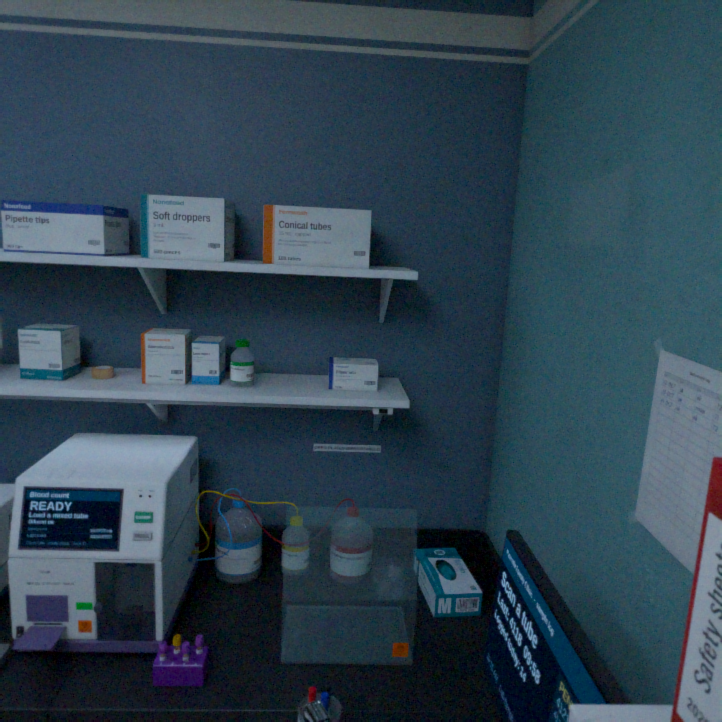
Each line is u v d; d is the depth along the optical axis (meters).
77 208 1.459
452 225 1.728
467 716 1.261
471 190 1.713
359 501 1.869
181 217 1.481
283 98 1.644
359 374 1.611
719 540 0.402
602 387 1.142
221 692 1.294
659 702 0.915
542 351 1.466
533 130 1.593
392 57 1.638
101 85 1.616
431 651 1.458
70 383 1.547
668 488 0.908
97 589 1.368
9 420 1.769
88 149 1.643
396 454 1.847
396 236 1.726
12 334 1.724
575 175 1.306
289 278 1.733
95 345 1.741
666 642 0.903
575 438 1.255
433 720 1.246
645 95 1.024
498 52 1.649
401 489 1.868
